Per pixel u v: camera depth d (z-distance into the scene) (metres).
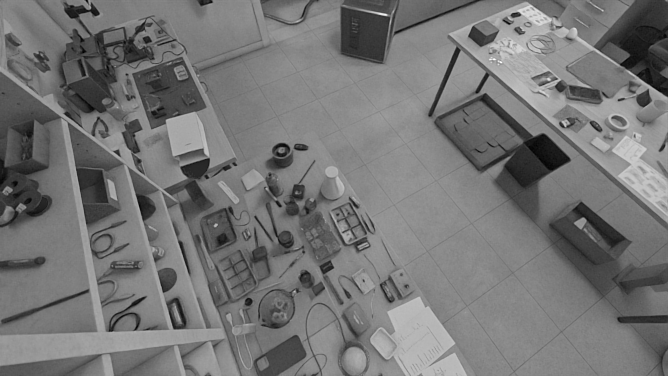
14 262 0.529
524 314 1.718
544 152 2.024
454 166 2.192
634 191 1.266
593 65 1.619
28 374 0.388
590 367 1.596
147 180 1.014
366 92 2.539
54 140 0.670
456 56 1.870
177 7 2.175
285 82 2.589
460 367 0.957
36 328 0.490
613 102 1.507
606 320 1.706
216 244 1.143
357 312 1.014
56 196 0.604
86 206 0.757
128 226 0.810
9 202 0.597
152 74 1.491
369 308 1.040
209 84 2.572
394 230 1.954
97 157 0.840
